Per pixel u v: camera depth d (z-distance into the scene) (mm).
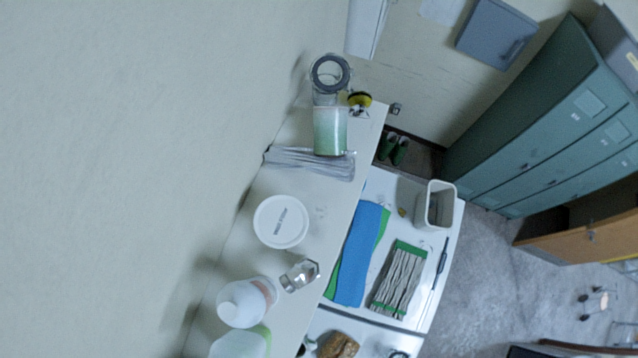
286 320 522
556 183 1152
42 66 94
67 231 159
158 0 170
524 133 1022
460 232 2045
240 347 349
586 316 1463
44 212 130
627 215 660
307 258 531
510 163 1293
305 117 692
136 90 201
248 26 338
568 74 657
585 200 1657
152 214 291
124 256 251
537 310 1707
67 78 121
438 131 2056
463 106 1647
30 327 101
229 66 342
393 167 2234
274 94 553
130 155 225
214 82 325
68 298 161
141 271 292
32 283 114
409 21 1223
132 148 224
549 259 1783
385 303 971
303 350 889
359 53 1092
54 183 137
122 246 245
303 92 721
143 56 190
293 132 677
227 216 547
